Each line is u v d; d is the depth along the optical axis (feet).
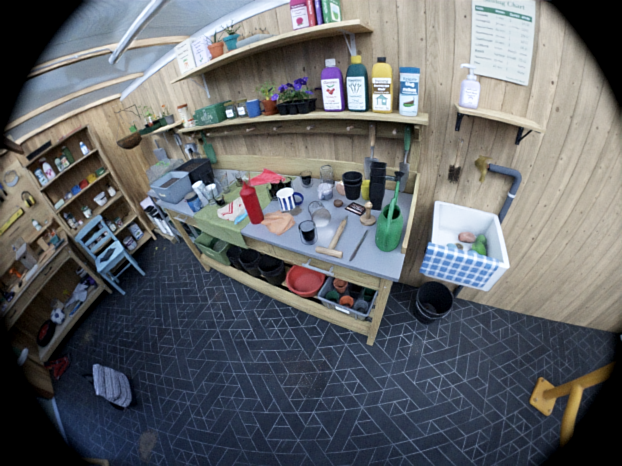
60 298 5.171
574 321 3.172
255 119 3.597
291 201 3.576
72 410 2.689
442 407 3.149
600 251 2.046
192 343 4.923
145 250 8.274
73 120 4.597
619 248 1.690
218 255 5.666
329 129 3.509
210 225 3.795
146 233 8.725
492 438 2.279
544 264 3.055
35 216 3.963
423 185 3.595
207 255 6.274
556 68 1.260
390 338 4.588
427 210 3.883
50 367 3.473
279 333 5.053
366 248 2.795
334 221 3.291
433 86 2.441
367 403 3.563
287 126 3.831
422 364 3.966
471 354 3.825
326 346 4.676
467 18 1.547
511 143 2.319
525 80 1.640
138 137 6.180
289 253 3.388
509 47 1.491
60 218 4.997
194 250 6.200
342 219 3.303
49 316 4.577
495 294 4.256
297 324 5.200
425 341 4.354
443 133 2.830
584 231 2.163
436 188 3.499
